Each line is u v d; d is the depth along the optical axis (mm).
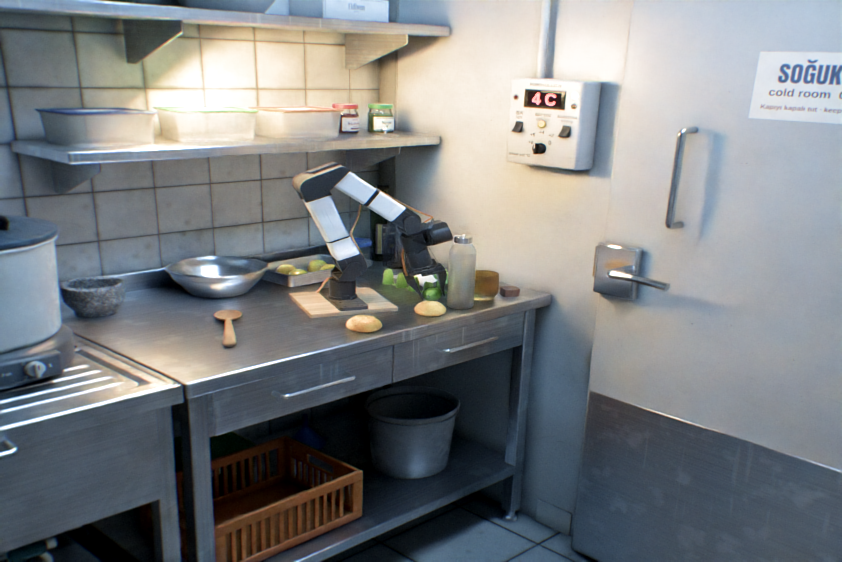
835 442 1902
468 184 2527
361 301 2208
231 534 1979
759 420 2007
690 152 1958
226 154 2084
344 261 2175
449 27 2422
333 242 2154
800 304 1876
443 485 2455
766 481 2033
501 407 2658
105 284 2128
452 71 2464
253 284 2288
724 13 1835
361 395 3017
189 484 1814
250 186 2470
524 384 2499
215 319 2085
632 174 2068
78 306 2033
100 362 1786
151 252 2323
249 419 1850
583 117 2143
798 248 1849
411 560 2448
